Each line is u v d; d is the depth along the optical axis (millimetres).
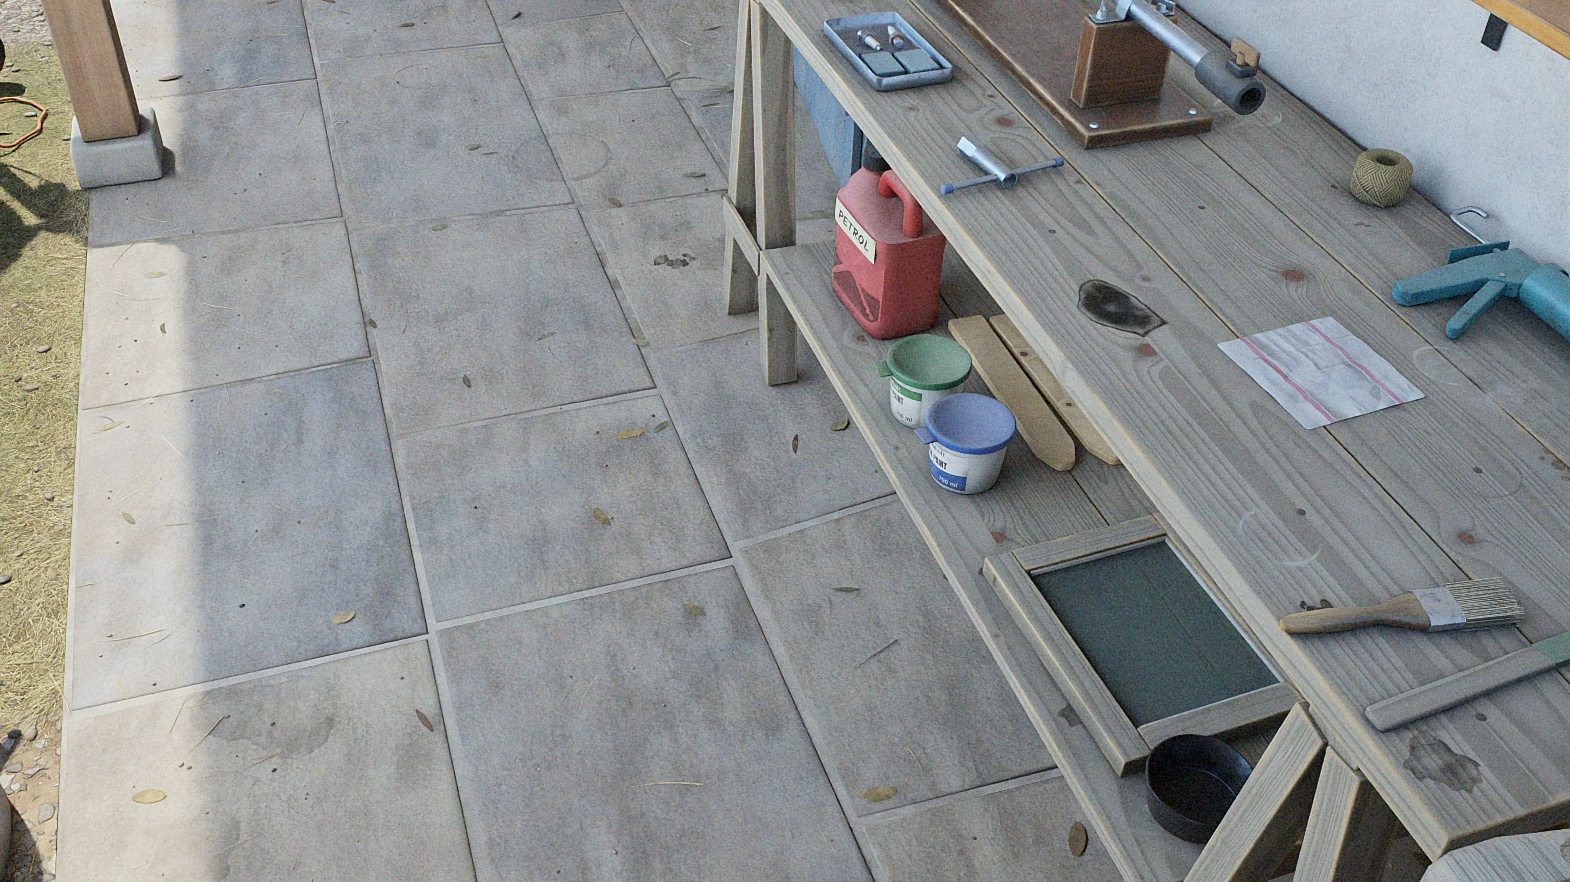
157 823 1958
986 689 2186
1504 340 1536
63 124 3463
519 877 1913
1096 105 1873
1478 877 850
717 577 2352
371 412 2649
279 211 3177
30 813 1964
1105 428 1433
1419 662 1179
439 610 2277
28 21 3902
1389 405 1440
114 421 2608
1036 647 1838
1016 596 1878
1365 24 1829
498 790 2019
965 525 2023
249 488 2481
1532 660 1173
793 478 2544
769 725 2122
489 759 2059
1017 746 2104
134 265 2998
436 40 3865
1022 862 1954
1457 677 1157
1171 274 1615
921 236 2253
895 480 2098
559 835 1965
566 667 2196
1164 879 1592
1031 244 1654
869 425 2187
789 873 1930
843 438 2632
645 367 2778
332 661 2190
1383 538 1292
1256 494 1333
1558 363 1507
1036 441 2142
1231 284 1603
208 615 2253
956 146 1828
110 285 2940
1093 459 2141
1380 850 1256
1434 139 1752
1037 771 2072
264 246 3066
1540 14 1362
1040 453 2130
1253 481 1347
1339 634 1201
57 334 2809
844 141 3203
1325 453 1382
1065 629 1836
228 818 1968
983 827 1995
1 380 2692
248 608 2268
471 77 3701
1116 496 2079
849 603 2316
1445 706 1135
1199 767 1706
